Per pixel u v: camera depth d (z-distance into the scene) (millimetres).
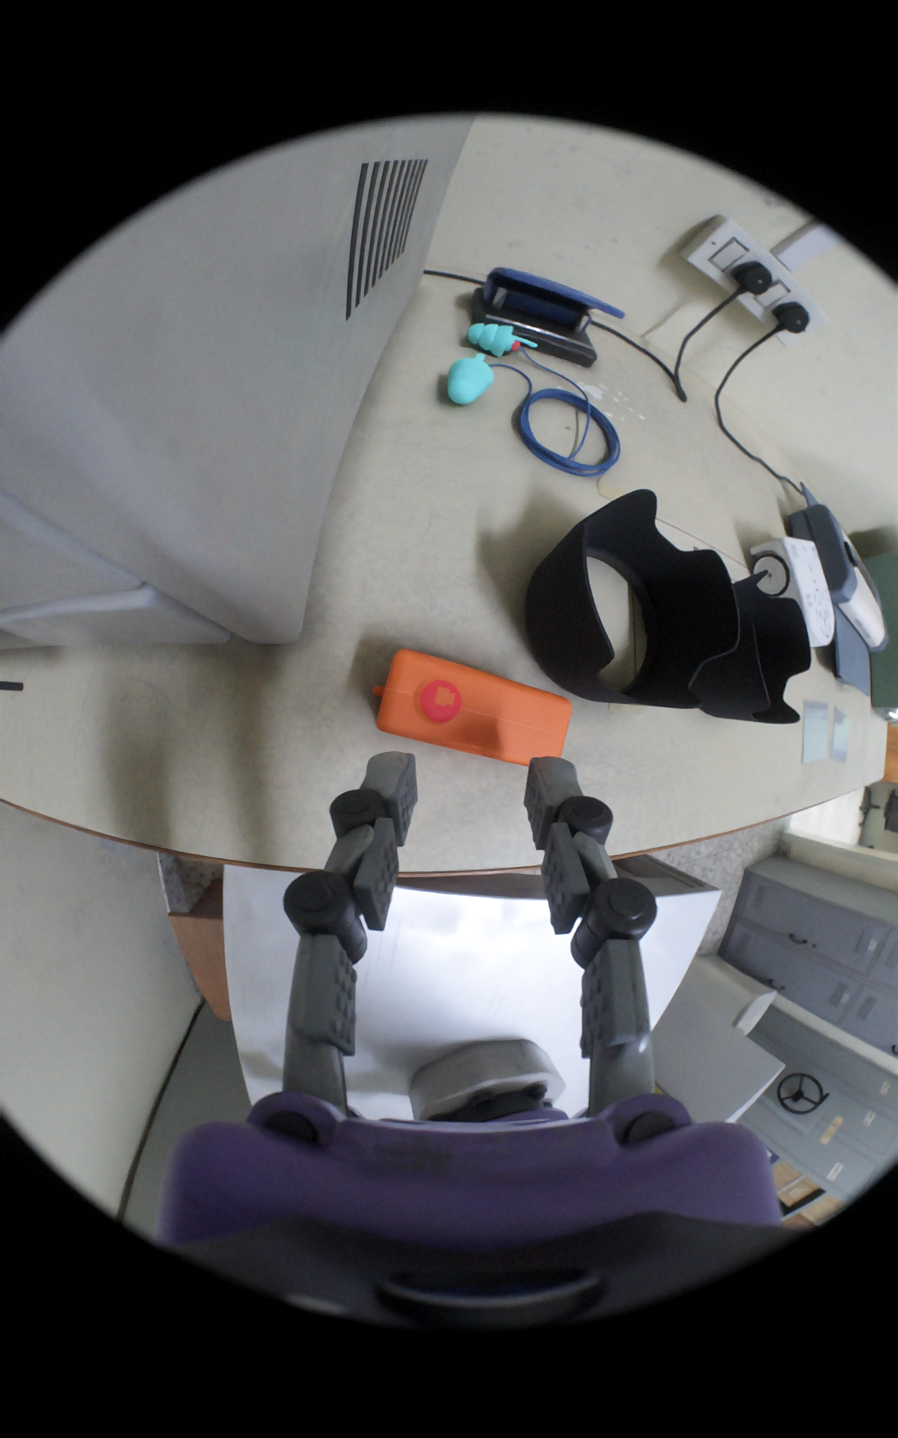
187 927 515
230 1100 348
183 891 731
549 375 180
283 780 148
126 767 122
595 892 54
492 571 172
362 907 58
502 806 177
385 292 78
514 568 175
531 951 227
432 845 168
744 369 198
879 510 276
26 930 146
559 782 85
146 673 125
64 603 51
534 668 180
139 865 548
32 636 64
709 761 222
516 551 176
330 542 149
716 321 143
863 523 344
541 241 102
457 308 156
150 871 591
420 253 84
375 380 147
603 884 56
